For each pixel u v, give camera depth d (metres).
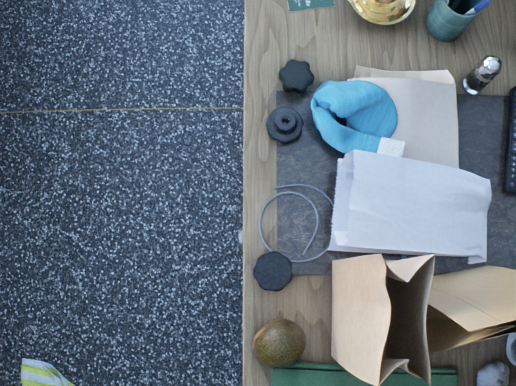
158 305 1.731
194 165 1.817
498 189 0.859
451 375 0.787
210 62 1.885
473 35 0.911
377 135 0.838
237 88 1.868
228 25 1.912
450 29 0.856
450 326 0.648
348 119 0.848
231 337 1.714
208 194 1.799
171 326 1.719
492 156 0.869
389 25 0.912
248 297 0.826
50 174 1.808
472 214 0.827
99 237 1.770
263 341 0.742
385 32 0.909
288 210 0.850
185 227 1.778
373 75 0.885
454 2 0.864
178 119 1.846
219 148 1.828
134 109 1.852
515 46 0.908
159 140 1.832
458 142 0.873
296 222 0.847
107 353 1.700
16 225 1.775
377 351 0.566
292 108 0.863
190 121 1.845
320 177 0.860
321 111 0.822
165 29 1.909
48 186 1.800
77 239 1.768
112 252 1.761
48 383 1.667
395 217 0.779
